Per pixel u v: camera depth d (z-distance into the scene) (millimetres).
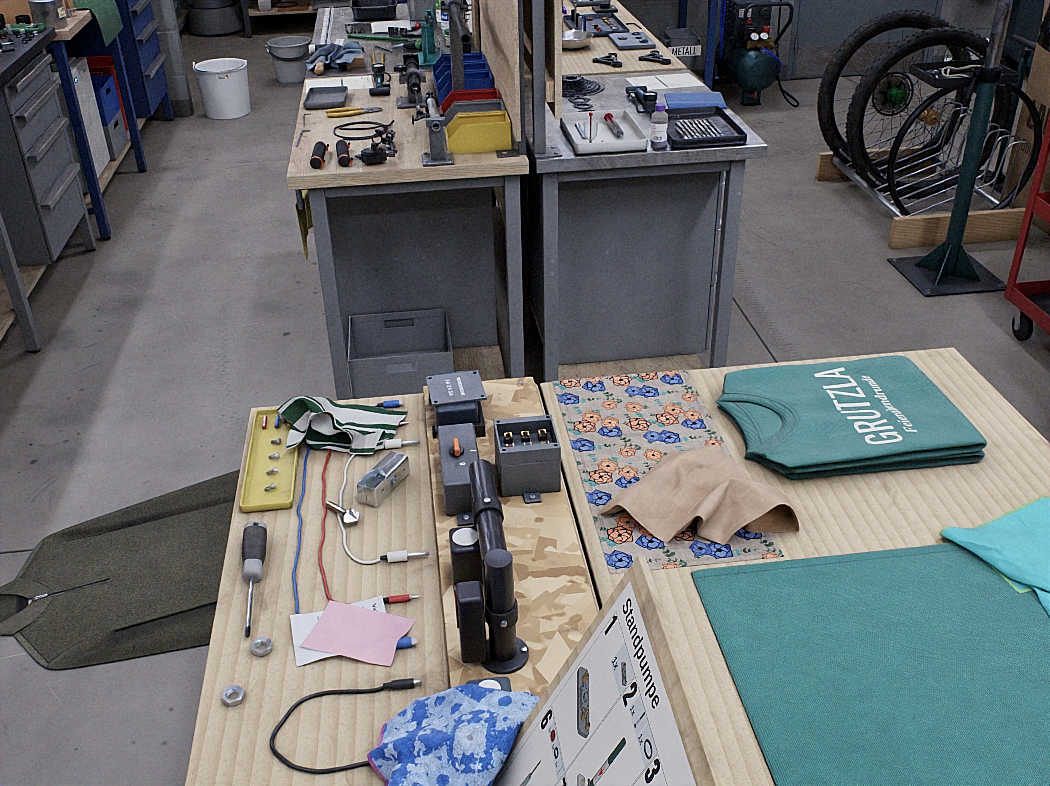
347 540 1429
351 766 1103
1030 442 1588
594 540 1416
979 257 4182
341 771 1103
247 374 3527
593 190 2903
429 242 3095
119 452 3145
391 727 1122
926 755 1097
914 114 4090
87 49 5318
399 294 3172
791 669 1204
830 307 3842
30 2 4023
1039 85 4327
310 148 2752
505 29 2625
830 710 1151
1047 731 1119
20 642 2464
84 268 4306
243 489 1512
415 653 1246
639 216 2962
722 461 1498
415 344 3259
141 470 3062
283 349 3671
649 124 2857
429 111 2664
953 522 1430
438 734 1059
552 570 1340
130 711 2283
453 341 3281
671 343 3198
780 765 1090
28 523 2860
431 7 4033
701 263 3066
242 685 1209
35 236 3870
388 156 2681
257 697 1193
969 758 1092
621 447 1601
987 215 4244
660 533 1415
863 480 1517
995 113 4477
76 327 3854
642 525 1416
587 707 938
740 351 3578
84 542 2767
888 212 4607
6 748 2205
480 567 1298
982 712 1143
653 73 3307
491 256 3144
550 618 1265
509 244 2774
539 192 3118
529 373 3487
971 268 3977
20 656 2433
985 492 1485
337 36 3858
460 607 1145
